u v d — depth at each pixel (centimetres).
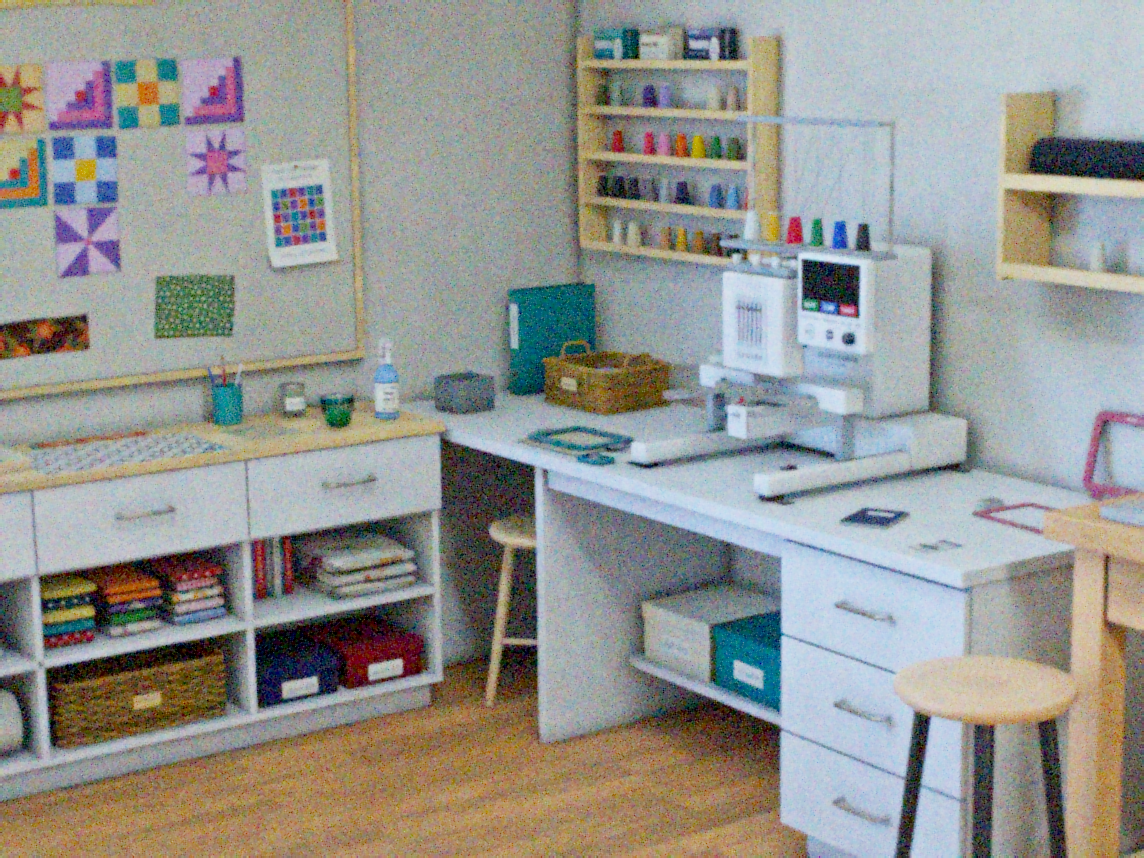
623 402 558.5
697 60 542.8
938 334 491.9
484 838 467.9
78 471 485.1
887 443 479.4
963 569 394.9
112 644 501.9
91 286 521.8
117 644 501.8
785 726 445.0
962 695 360.3
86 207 517.9
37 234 511.9
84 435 530.1
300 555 550.7
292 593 544.8
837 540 420.9
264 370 556.2
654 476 480.0
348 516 528.9
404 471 536.4
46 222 512.7
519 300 581.6
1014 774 411.5
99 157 517.8
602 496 497.8
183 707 517.1
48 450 509.4
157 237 529.8
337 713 544.1
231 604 525.3
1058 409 464.0
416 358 582.5
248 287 546.3
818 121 469.4
